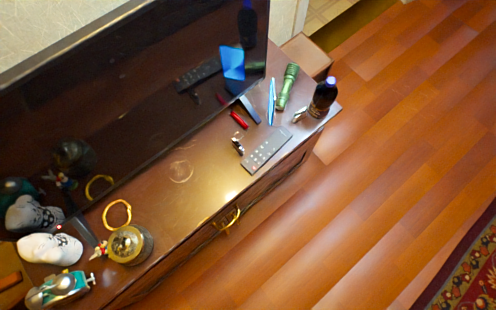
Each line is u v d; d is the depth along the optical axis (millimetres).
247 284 1279
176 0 452
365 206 1397
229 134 860
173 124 716
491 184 1432
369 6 1837
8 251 898
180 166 825
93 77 455
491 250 1315
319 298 1258
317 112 833
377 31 1772
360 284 1277
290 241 1342
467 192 1418
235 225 1369
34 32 575
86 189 673
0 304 847
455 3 1848
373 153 1493
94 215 778
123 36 437
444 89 1625
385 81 1645
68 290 615
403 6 1842
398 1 1857
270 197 1415
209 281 1284
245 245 1337
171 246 749
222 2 521
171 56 536
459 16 1810
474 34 1760
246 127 851
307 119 876
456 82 1640
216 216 927
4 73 380
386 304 1249
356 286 1274
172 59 544
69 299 691
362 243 1337
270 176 1042
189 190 801
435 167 1464
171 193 798
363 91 1623
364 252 1323
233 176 814
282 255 1321
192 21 506
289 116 880
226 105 832
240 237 1350
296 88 914
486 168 1461
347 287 1273
